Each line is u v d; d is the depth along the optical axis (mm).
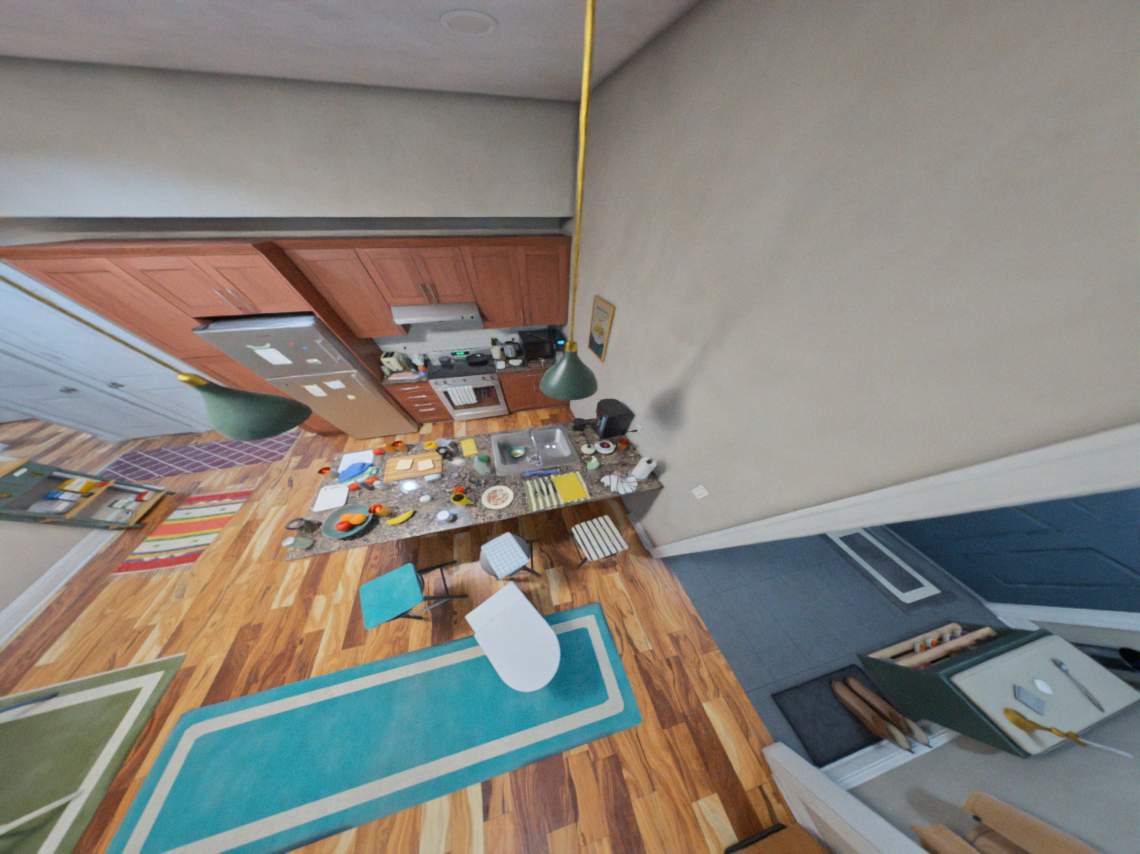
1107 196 312
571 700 1435
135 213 1354
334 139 1281
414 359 2608
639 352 1427
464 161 1439
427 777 1239
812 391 669
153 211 1361
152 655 1570
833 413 638
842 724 1374
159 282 1490
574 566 1973
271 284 1611
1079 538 1412
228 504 2359
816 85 518
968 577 1832
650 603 1792
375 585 1344
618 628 1684
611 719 1383
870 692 1421
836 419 635
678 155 862
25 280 1676
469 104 1274
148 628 1670
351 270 1812
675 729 1360
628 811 1174
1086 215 325
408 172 1431
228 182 1329
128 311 1578
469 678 1500
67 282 1409
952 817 977
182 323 1695
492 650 1299
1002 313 395
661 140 912
